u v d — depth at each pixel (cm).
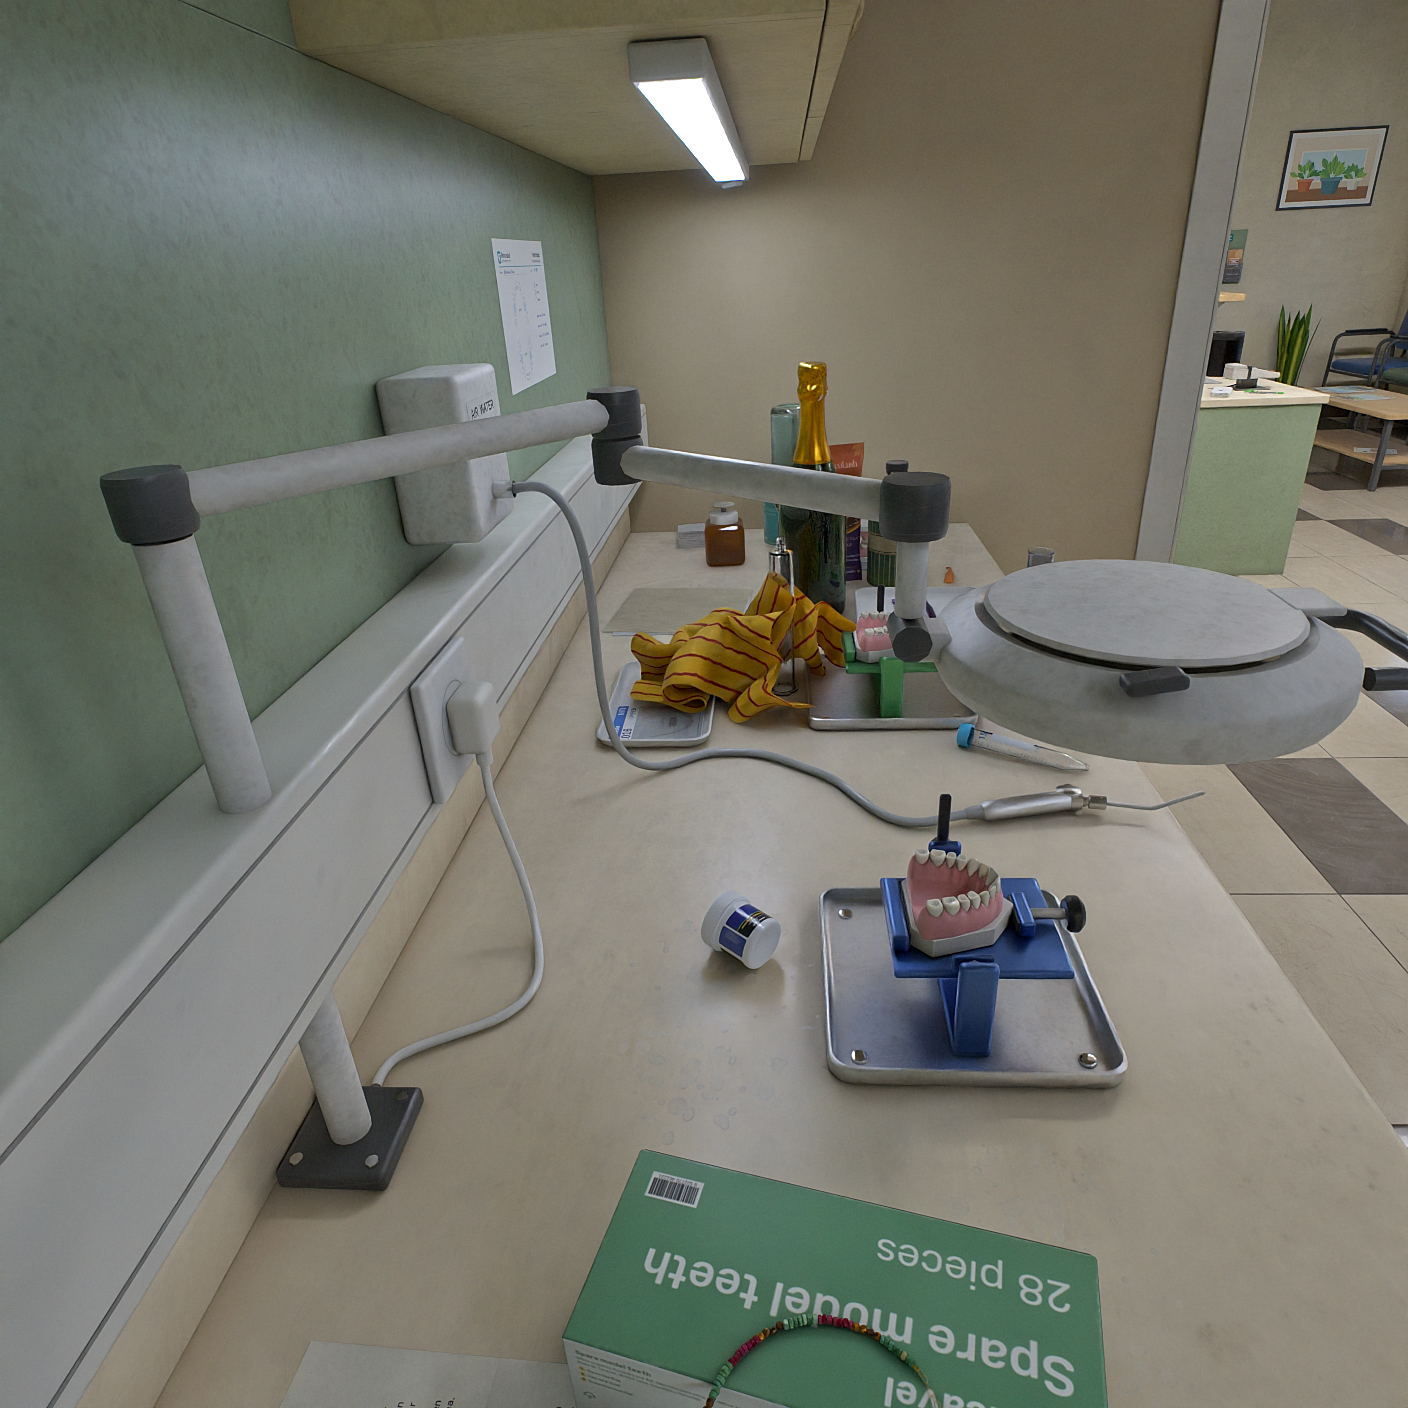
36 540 34.9
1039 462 154.8
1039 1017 56.3
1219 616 38.2
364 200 63.0
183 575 35.7
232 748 38.9
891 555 127.2
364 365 62.7
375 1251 45.1
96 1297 29.6
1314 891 203.5
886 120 134.7
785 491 42.9
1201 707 33.6
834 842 74.7
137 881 35.8
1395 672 37.1
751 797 81.5
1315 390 573.3
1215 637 36.3
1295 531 447.7
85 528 37.4
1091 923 64.2
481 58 59.1
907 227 140.7
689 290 146.7
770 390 152.6
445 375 64.3
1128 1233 44.0
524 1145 50.2
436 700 57.0
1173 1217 44.6
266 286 50.8
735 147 94.6
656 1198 40.4
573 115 83.2
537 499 92.1
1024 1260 37.1
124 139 39.9
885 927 64.5
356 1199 47.7
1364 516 465.1
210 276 45.8
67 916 34.0
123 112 39.8
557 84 68.8
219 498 36.1
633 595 132.3
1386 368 624.5
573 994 60.5
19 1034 28.6
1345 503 488.8
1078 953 59.7
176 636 36.4
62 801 36.0
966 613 42.1
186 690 37.5
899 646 40.7
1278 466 373.2
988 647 38.8
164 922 33.5
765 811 79.3
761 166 138.4
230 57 47.7
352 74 61.6
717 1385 33.3
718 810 79.9
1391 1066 160.1
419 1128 51.5
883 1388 33.2
